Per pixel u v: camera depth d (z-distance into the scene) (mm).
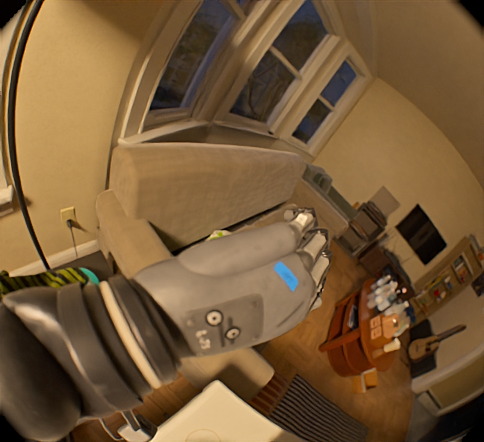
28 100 218
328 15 975
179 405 636
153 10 289
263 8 670
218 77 1006
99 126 509
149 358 54
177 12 347
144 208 595
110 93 447
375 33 963
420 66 935
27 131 279
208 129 1452
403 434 612
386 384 1209
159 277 78
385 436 639
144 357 54
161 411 568
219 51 858
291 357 1147
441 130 1619
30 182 389
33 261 559
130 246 524
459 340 1087
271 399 784
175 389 697
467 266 1581
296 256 107
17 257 454
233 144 1882
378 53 1359
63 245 702
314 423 760
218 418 229
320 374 1113
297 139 2590
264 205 1483
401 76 1439
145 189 556
